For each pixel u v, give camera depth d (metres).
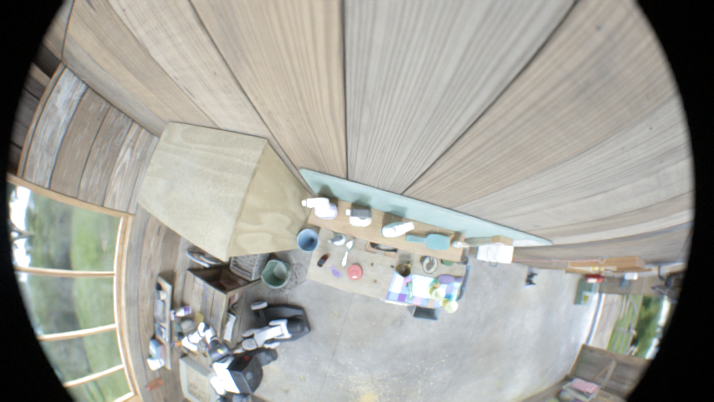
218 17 0.131
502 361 1.698
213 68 0.226
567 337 1.586
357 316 1.999
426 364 1.802
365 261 1.328
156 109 0.415
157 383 0.575
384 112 0.263
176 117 0.459
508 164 0.263
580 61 0.058
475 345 1.832
